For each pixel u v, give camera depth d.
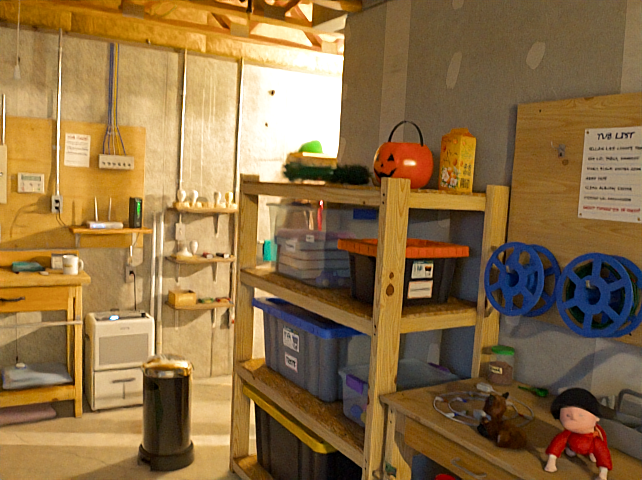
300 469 2.469
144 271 3.965
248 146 4.258
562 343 1.913
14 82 3.418
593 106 1.786
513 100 2.081
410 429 1.755
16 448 2.988
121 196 3.811
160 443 2.868
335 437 2.076
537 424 1.672
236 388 2.858
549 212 1.932
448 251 2.095
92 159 3.689
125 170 3.805
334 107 4.599
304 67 4.492
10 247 3.497
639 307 1.664
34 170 3.519
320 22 3.183
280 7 3.144
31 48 3.444
